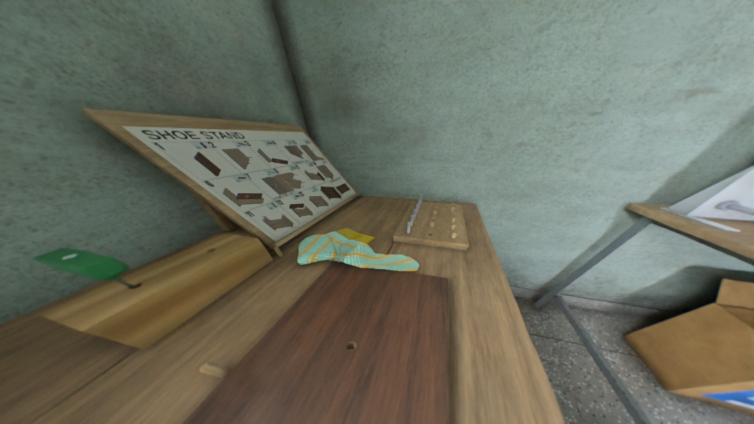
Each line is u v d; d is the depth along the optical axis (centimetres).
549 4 38.0
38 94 23.4
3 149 22.1
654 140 48.2
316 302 24.3
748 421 58.8
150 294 19.8
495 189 66.8
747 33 35.1
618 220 64.1
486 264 33.7
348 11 45.4
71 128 25.8
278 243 37.1
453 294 27.3
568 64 42.9
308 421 14.1
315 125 66.3
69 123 25.6
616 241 63.0
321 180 57.1
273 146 47.1
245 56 44.5
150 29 30.6
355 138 66.2
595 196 60.6
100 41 26.6
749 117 41.9
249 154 40.7
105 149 28.8
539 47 42.2
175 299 21.9
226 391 15.8
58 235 26.6
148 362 19.0
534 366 18.7
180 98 35.4
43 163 24.5
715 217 46.1
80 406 15.9
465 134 57.3
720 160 47.9
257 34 46.0
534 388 17.1
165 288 20.8
